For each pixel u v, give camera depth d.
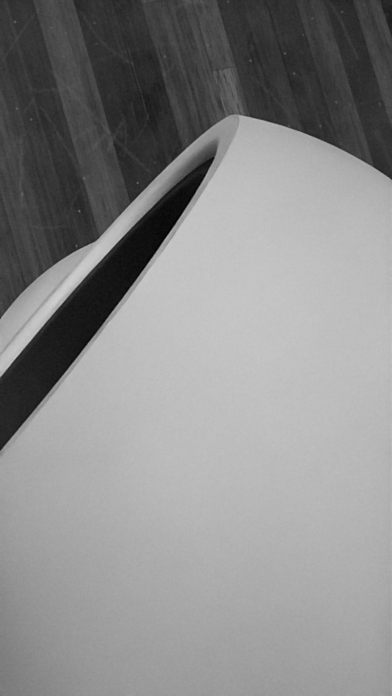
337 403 0.110
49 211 1.267
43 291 0.178
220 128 0.140
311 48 1.385
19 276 1.247
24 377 0.166
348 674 0.111
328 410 0.110
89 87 1.303
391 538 0.111
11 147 1.267
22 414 0.165
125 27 1.326
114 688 0.108
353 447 0.110
